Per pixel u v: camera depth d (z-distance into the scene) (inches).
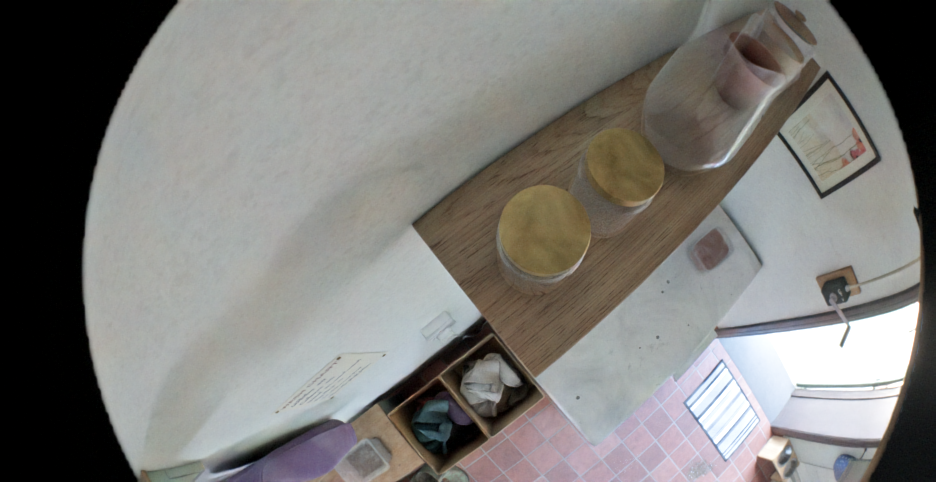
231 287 8.88
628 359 46.54
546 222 10.85
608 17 10.72
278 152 6.77
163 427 9.54
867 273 27.65
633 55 15.06
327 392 29.50
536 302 14.41
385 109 8.34
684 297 48.09
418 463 58.21
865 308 29.30
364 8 5.19
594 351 46.77
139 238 4.44
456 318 47.68
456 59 8.44
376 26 5.83
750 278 48.62
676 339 46.99
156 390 7.88
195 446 14.34
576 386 45.92
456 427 66.49
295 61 5.15
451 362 79.01
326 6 4.54
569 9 9.14
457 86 9.52
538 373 13.90
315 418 36.29
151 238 4.85
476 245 14.83
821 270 37.57
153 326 6.38
